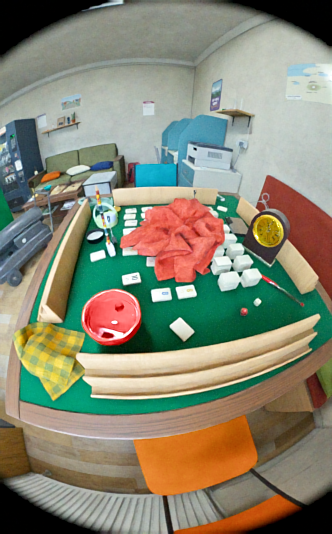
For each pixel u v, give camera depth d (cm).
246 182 130.4
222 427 33.3
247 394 19.6
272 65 35.6
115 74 128.5
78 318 27.6
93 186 140.0
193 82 162.0
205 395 20.1
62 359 20.0
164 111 207.5
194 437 31.3
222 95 114.3
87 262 37.9
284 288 35.7
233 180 136.3
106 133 220.0
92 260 37.7
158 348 25.4
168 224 43.0
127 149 255.2
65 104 146.7
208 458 25.4
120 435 14.5
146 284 34.5
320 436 30.9
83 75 110.5
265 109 73.1
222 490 23.3
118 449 46.9
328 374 33.8
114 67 115.2
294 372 21.1
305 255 76.0
